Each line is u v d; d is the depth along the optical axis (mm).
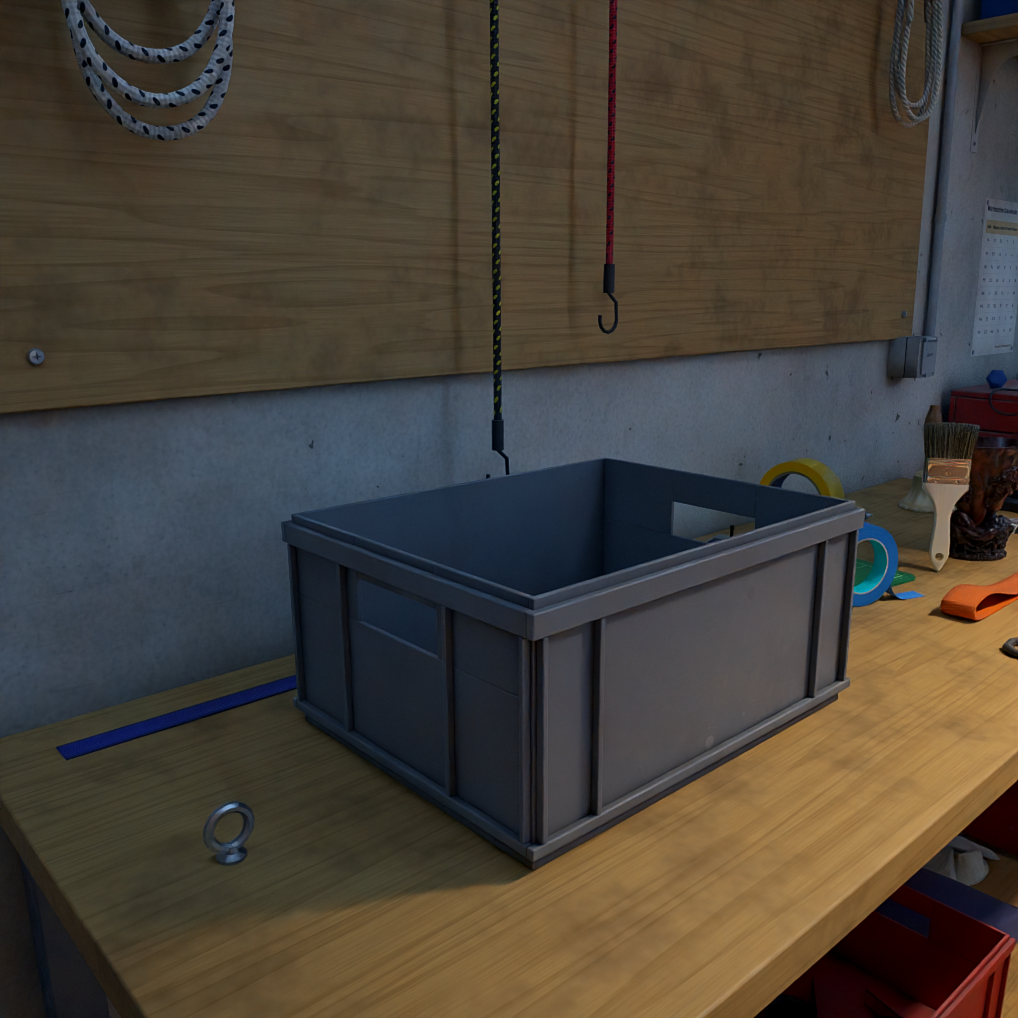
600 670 544
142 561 764
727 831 583
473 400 969
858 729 716
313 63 773
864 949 1318
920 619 951
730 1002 449
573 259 1011
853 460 1530
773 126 1210
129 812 608
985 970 1101
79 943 514
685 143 1100
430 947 482
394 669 623
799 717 728
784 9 1184
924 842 585
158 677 790
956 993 1058
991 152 1687
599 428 1105
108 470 733
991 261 1764
